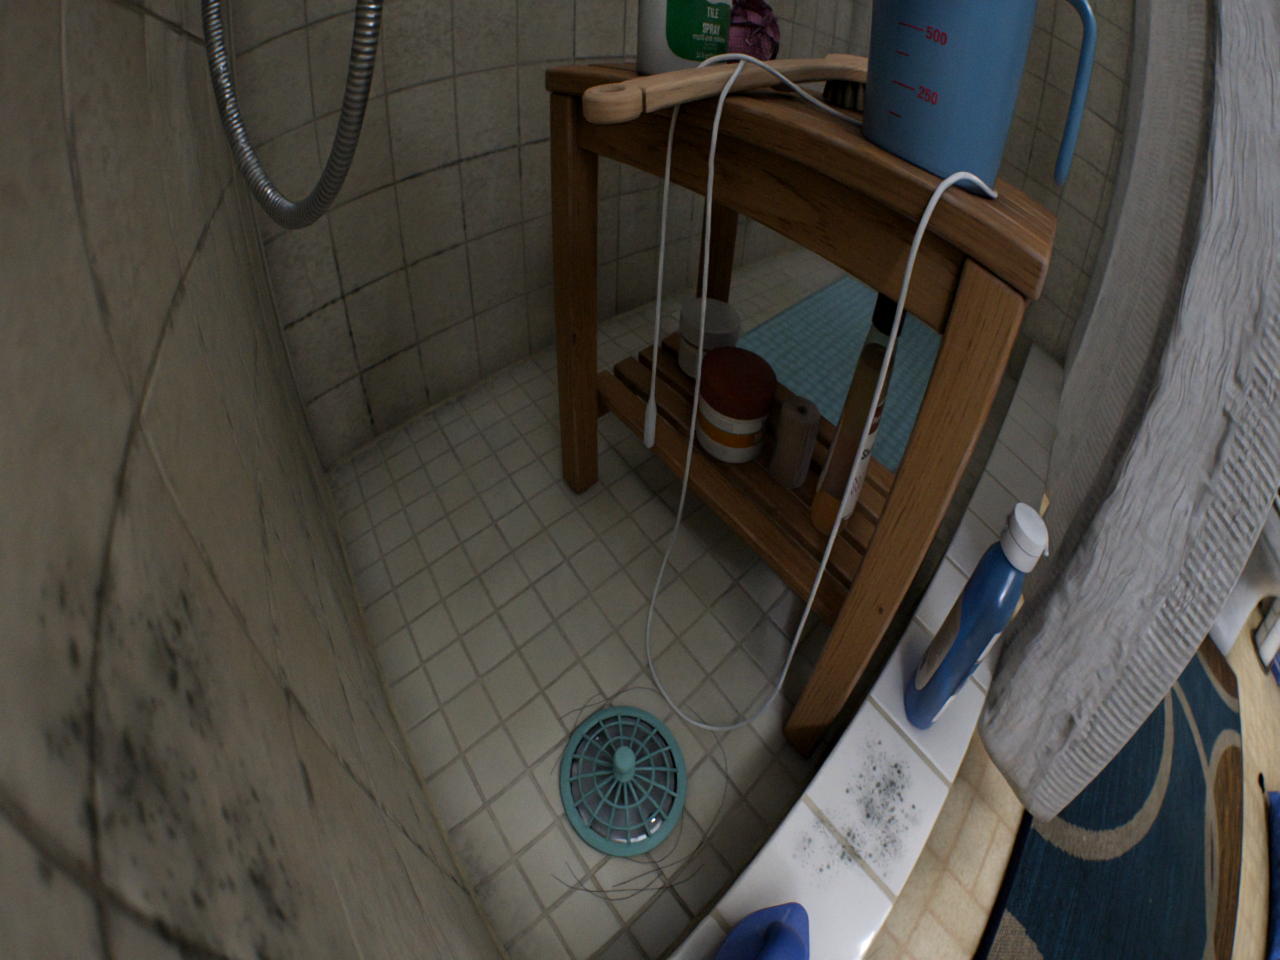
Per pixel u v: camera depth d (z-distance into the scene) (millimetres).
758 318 1064
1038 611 372
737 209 325
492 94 610
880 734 381
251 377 264
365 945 110
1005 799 464
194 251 158
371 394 699
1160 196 339
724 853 418
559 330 564
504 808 430
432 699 491
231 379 202
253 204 431
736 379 523
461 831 409
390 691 488
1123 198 623
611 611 582
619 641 558
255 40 331
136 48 62
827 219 274
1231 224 105
